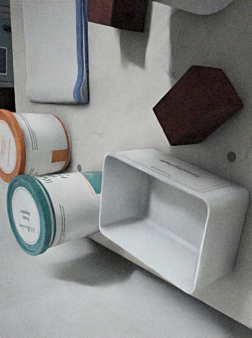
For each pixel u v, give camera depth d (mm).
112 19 439
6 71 1449
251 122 397
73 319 484
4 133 584
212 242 381
